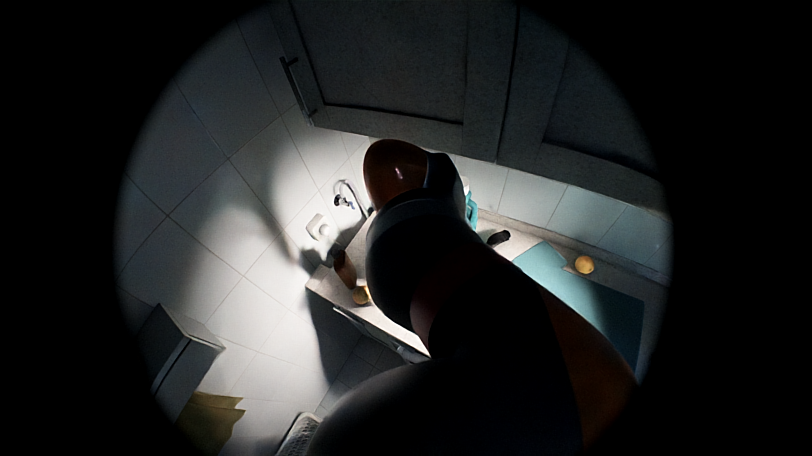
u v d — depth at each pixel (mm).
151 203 466
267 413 1104
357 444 111
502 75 347
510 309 155
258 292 834
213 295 682
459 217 252
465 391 118
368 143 1079
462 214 271
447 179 388
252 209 707
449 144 501
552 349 126
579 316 151
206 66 454
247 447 1039
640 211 670
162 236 510
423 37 365
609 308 784
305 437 1482
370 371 1661
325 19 409
